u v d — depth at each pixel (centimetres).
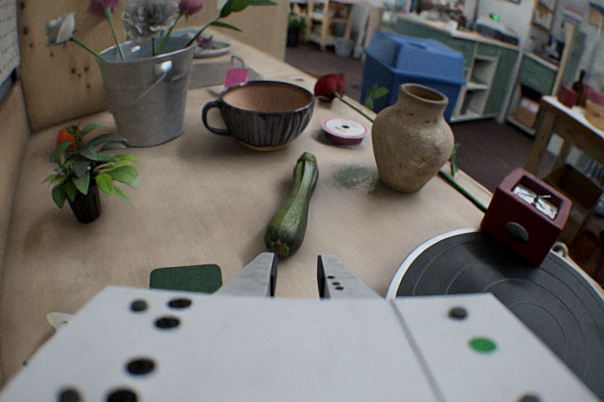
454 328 9.1
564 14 272.6
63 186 30.0
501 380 6.6
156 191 42.6
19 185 40.0
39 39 43.3
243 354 7.9
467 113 320.7
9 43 34.2
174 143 52.4
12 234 32.6
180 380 6.6
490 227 35.9
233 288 15.1
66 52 48.6
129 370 6.6
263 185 46.0
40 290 27.8
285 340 8.6
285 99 57.6
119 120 47.5
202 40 89.7
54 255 31.7
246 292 14.7
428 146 41.3
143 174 45.2
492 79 298.0
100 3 44.2
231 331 8.8
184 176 45.7
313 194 45.6
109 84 42.9
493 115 338.1
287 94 57.1
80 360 6.5
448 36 233.1
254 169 48.7
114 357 6.9
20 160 43.4
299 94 55.8
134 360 6.9
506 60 292.6
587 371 22.4
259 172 48.2
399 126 42.0
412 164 42.9
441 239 35.2
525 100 320.4
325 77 67.4
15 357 21.3
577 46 254.8
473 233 36.3
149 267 33.0
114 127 55.5
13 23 34.9
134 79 42.0
